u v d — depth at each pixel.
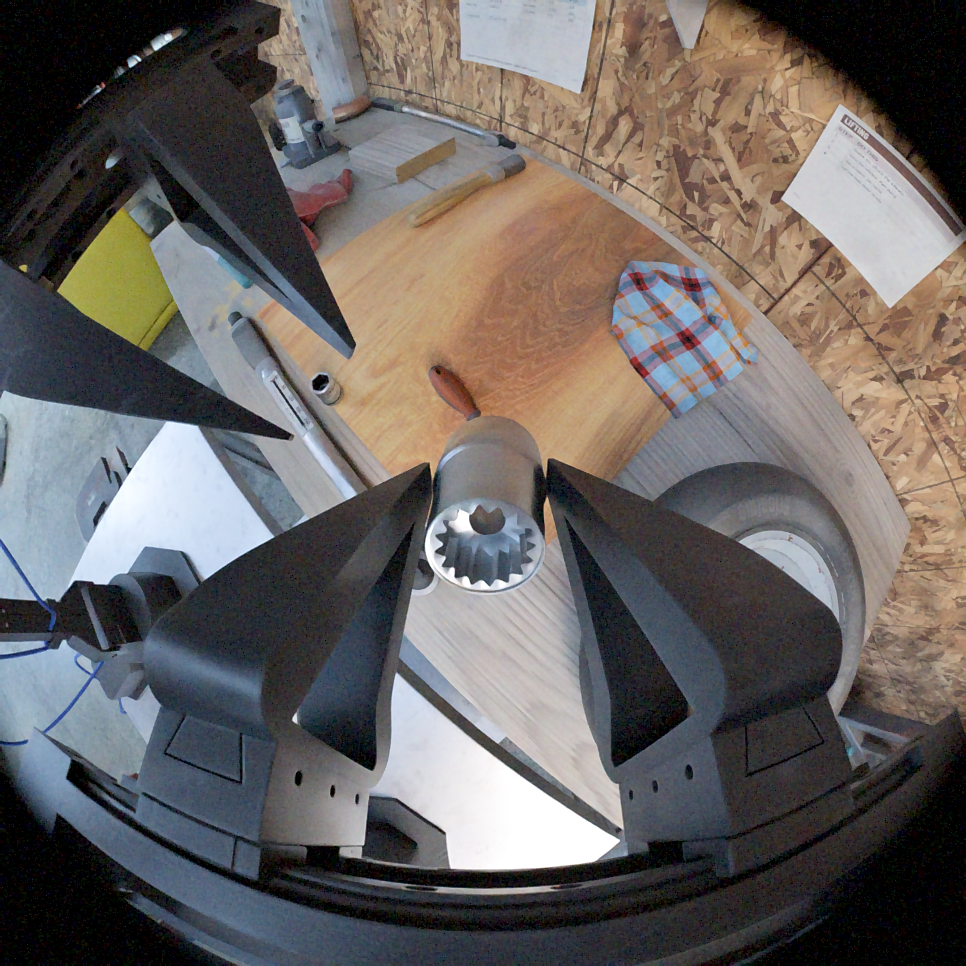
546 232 0.466
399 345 0.431
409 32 0.384
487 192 0.487
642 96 0.308
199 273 0.480
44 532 1.290
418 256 0.459
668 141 0.349
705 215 0.412
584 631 0.077
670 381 0.411
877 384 0.341
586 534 0.072
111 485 1.131
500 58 0.369
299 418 0.394
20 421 1.465
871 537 0.373
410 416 0.413
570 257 0.455
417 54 0.438
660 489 0.394
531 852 0.356
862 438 0.403
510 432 0.101
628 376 0.418
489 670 0.362
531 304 0.439
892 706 0.588
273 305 0.452
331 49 0.451
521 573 0.082
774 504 0.298
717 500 0.302
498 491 0.075
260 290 0.462
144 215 1.796
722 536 0.052
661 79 0.264
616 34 0.233
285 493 1.304
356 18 0.376
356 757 0.061
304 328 0.441
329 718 0.063
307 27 0.391
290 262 0.059
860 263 0.255
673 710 0.061
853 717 0.469
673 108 0.295
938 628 0.369
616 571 0.058
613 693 0.062
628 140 0.394
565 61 0.319
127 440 1.374
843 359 0.376
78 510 1.114
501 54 0.360
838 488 0.389
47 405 1.465
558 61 0.325
